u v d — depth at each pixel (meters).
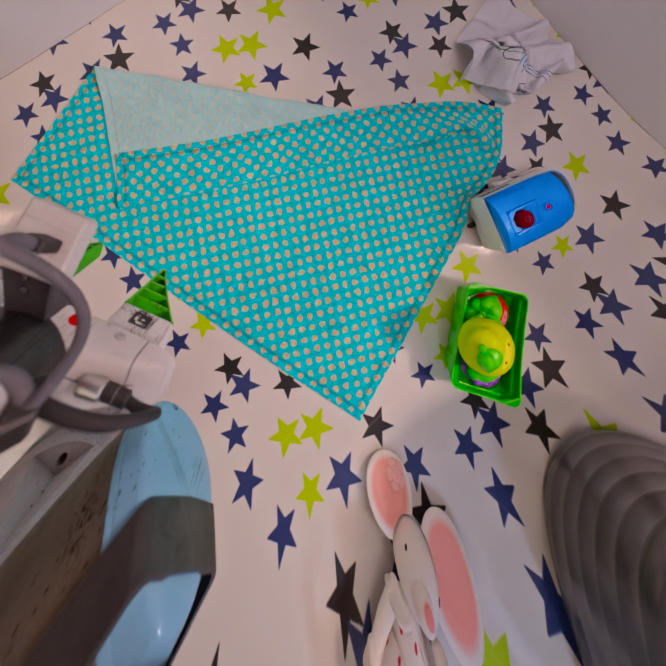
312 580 0.435
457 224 0.498
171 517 0.265
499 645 0.445
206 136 0.503
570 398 0.482
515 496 0.461
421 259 0.496
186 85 0.505
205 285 0.472
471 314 0.447
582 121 0.550
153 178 0.486
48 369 0.213
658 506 0.410
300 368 0.462
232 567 0.431
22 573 0.267
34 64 0.508
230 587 0.430
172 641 0.262
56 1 0.454
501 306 0.442
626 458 0.441
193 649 0.426
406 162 0.518
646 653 0.391
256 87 0.525
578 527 0.428
